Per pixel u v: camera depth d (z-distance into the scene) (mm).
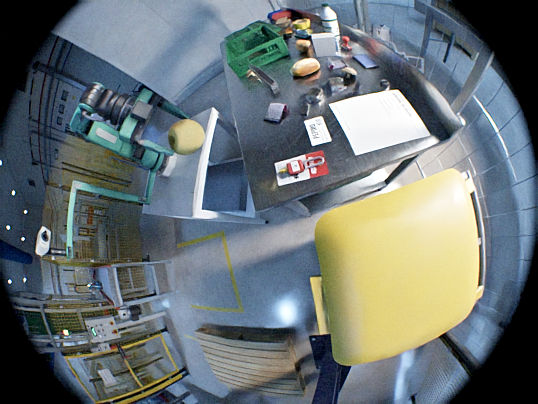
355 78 396
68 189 1043
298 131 458
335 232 311
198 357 1423
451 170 204
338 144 399
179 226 1870
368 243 265
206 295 1514
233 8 1082
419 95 279
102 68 1898
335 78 400
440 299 147
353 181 913
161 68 1752
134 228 2609
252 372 960
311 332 1004
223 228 1553
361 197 1069
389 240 246
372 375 585
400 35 856
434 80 705
